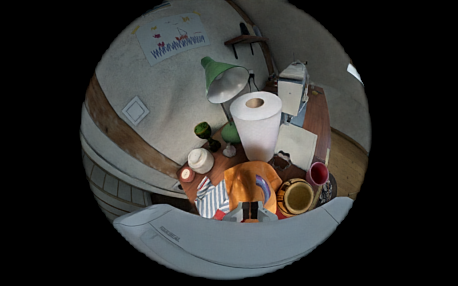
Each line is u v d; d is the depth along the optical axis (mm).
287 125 363
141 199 824
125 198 534
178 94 309
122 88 140
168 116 315
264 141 195
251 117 157
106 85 81
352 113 339
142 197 880
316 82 641
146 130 263
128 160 224
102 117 103
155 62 186
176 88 292
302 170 229
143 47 121
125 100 165
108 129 134
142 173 285
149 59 165
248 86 599
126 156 215
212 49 303
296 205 159
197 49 262
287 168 259
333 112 642
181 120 364
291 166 257
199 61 299
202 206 256
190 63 279
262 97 190
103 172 379
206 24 205
